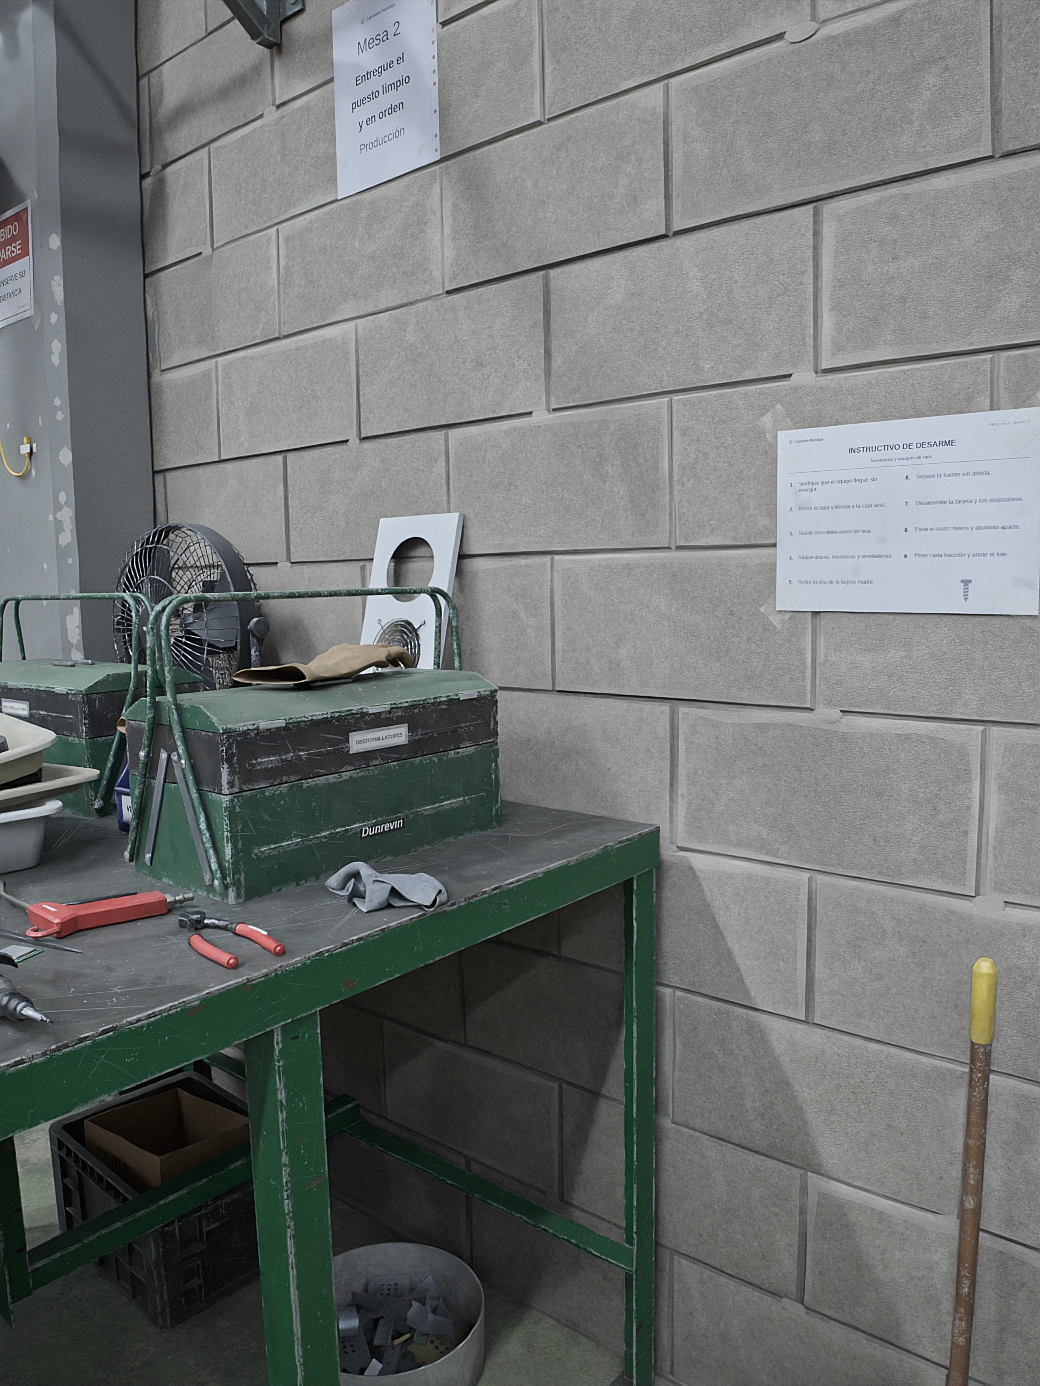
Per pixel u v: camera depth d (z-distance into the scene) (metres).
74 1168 1.783
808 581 1.220
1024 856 1.096
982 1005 1.060
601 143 1.341
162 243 2.010
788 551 1.232
